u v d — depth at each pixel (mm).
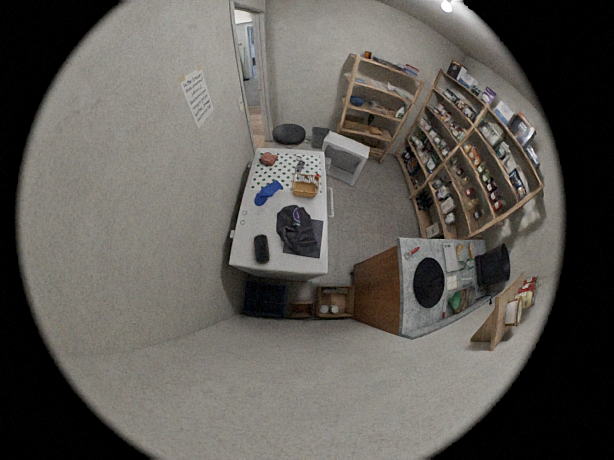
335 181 2143
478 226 926
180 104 399
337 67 1318
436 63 730
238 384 265
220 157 832
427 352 327
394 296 794
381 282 986
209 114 612
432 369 205
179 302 508
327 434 95
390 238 1804
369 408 151
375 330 842
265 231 928
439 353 275
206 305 739
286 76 1515
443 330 467
